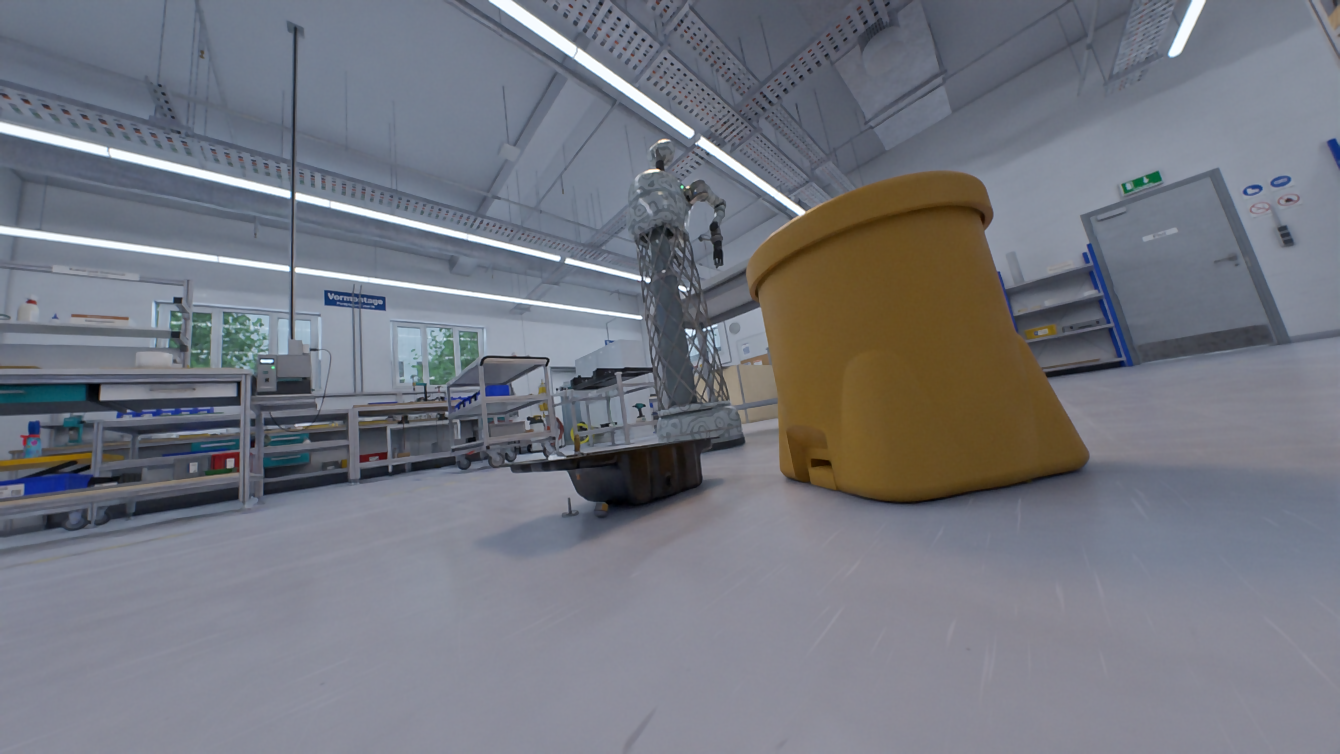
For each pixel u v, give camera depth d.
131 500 3.337
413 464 6.665
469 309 7.952
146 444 4.272
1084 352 4.762
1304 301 3.635
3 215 4.158
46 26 3.067
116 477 2.185
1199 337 4.106
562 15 2.615
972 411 0.405
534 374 8.688
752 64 4.469
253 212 4.622
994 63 4.940
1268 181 3.769
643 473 0.599
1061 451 0.412
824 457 0.544
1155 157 4.313
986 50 4.725
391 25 3.502
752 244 8.492
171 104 2.777
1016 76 5.194
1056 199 4.928
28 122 3.796
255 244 5.807
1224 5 3.935
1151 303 4.354
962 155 5.663
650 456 0.628
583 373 7.258
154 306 5.019
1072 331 4.504
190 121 4.087
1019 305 5.215
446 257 7.743
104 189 4.768
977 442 0.400
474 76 4.110
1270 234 3.769
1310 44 3.575
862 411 0.439
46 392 1.814
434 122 4.599
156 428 3.460
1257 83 3.803
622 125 5.086
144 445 4.254
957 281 0.428
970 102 5.579
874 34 3.158
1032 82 5.075
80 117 2.754
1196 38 4.077
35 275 4.366
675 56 3.067
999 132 5.341
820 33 3.115
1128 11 3.218
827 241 0.481
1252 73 3.823
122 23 3.142
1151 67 4.317
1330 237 3.527
